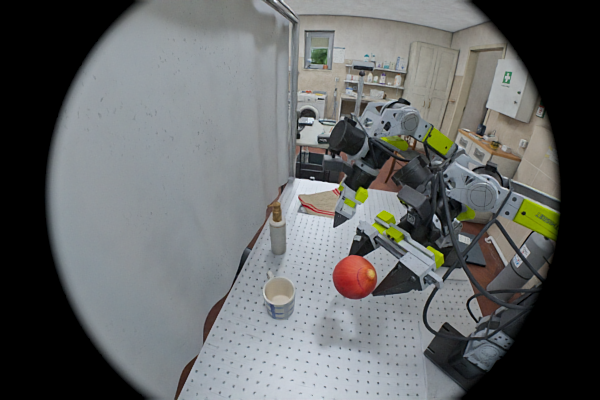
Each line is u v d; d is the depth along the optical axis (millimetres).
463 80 2585
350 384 375
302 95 3566
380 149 394
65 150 139
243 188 619
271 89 701
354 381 381
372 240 358
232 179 550
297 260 688
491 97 1733
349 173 441
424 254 273
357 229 385
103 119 185
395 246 316
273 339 466
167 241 338
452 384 334
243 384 367
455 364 354
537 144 1214
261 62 591
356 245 364
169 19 228
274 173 912
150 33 205
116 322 218
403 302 555
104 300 200
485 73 2736
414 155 2234
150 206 290
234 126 501
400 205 982
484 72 2733
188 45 286
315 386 373
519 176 1440
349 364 416
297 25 719
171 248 350
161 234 321
